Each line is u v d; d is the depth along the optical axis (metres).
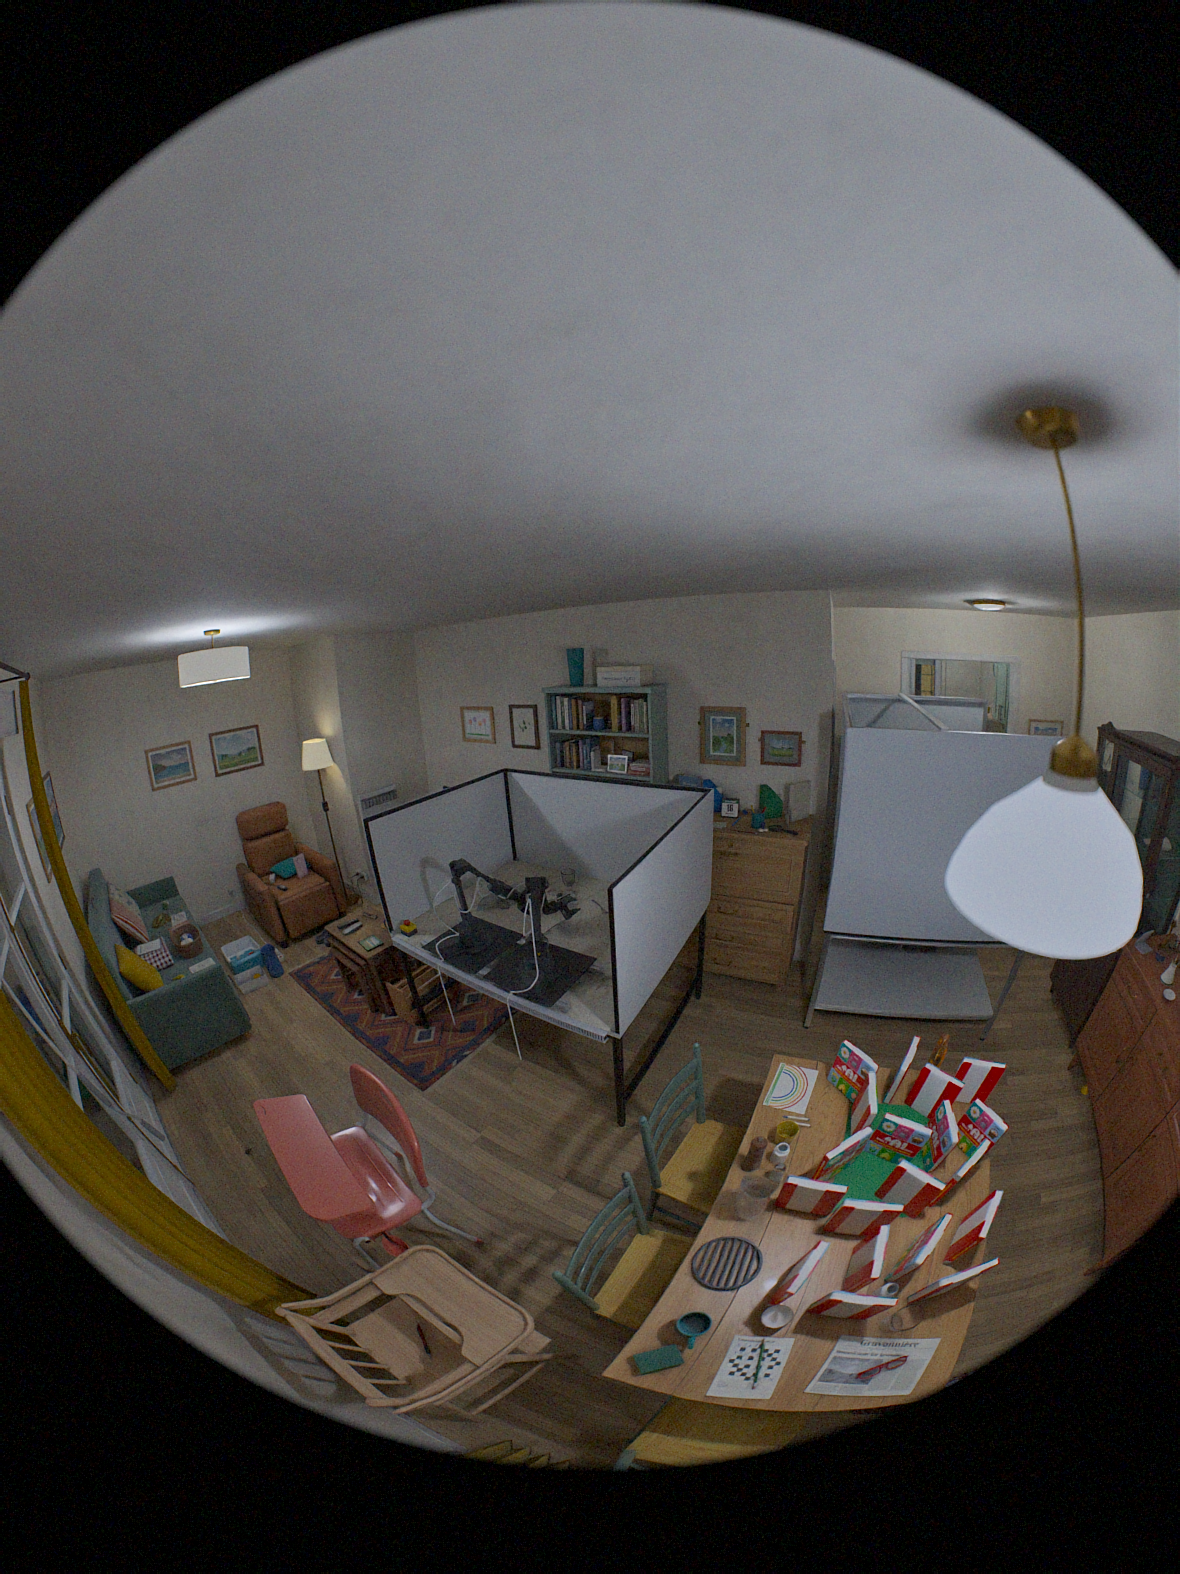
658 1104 1.081
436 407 0.467
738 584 2.304
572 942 2.173
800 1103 1.086
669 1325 0.383
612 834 2.739
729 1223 0.694
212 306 0.156
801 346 0.345
